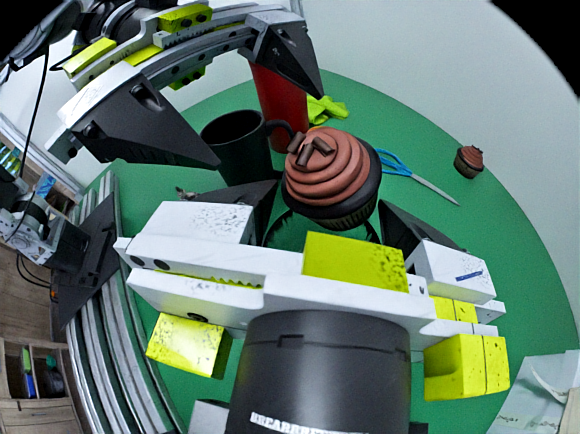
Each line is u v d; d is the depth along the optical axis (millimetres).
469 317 62
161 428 191
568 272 132
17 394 580
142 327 275
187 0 142
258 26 64
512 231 218
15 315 882
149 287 56
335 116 348
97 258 269
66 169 373
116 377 243
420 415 185
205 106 463
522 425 90
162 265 64
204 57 72
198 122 431
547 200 143
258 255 62
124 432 194
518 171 186
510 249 212
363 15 182
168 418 215
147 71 58
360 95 376
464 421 164
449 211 252
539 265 186
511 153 179
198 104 481
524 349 163
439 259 66
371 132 324
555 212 132
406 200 269
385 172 286
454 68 156
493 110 154
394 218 99
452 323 52
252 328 58
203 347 71
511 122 134
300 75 92
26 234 151
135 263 67
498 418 141
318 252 50
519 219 219
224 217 72
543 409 70
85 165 417
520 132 128
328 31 299
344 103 368
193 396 237
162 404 223
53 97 165
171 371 251
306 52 82
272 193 114
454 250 69
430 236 80
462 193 256
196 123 431
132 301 284
